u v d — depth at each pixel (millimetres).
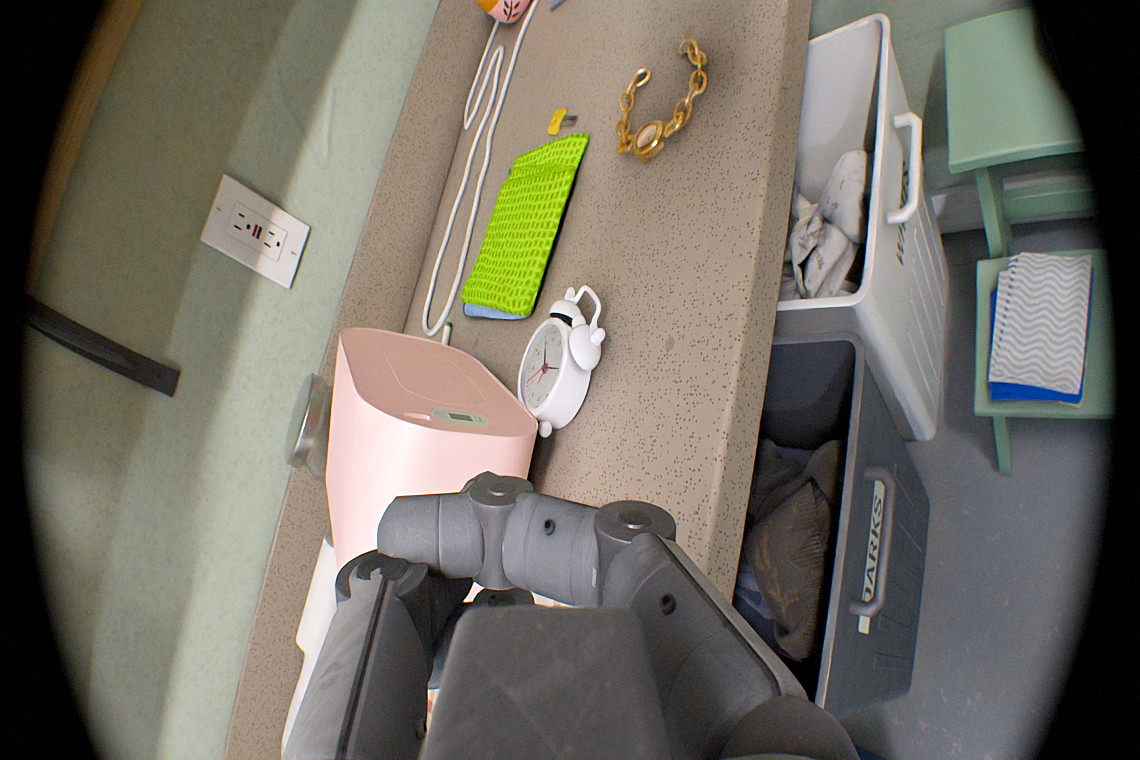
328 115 627
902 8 660
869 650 606
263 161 577
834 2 700
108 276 472
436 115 709
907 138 695
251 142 567
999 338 654
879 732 848
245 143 563
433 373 356
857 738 874
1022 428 795
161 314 510
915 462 932
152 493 505
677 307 298
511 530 107
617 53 439
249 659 556
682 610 74
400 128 675
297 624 594
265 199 576
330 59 625
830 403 717
